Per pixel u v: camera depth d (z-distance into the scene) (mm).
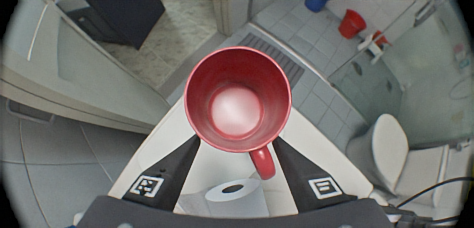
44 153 138
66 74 178
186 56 1201
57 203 105
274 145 130
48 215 67
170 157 90
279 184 236
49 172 128
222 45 1224
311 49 1241
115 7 735
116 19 800
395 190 599
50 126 195
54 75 131
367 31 1188
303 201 63
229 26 1103
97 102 245
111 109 289
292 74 1176
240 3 983
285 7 1343
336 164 242
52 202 95
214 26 1267
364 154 761
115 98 361
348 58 1242
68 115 171
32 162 91
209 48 1217
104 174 300
